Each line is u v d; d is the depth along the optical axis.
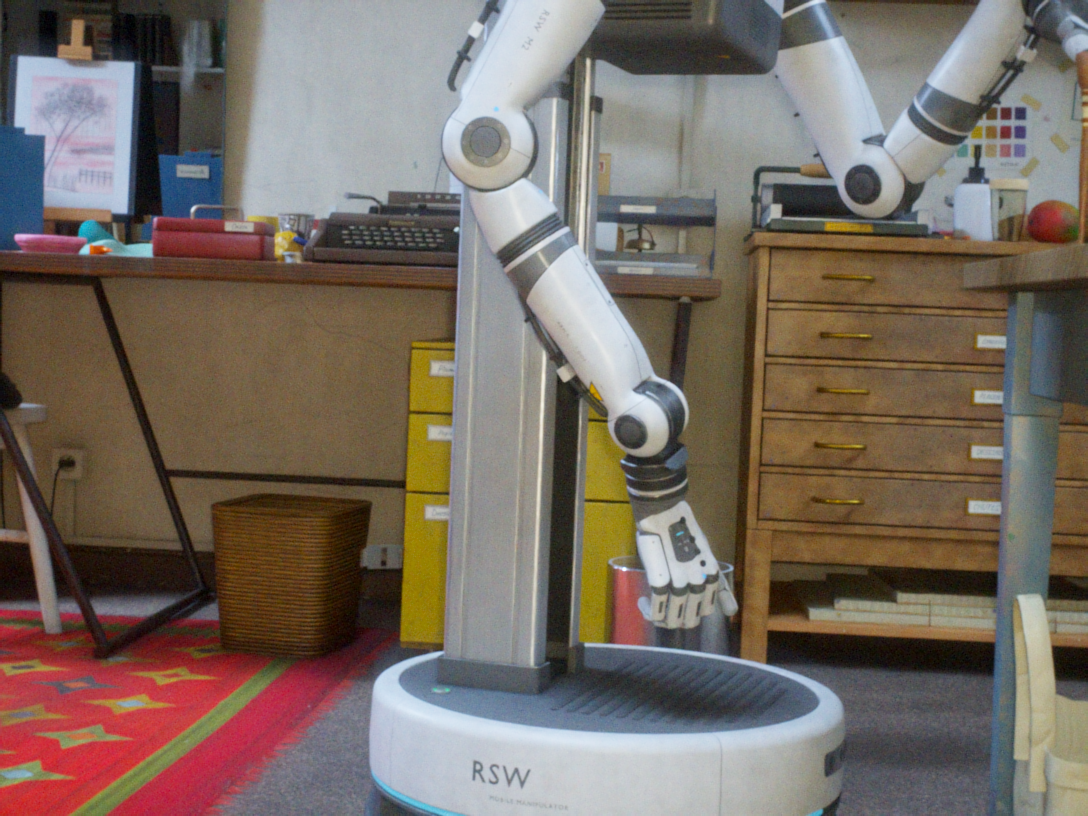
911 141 2.082
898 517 3.482
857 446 3.448
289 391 4.153
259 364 4.155
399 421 4.136
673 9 1.839
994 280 1.913
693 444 4.087
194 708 2.968
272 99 4.123
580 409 2.085
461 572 2.003
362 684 3.225
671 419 1.770
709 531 4.094
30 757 2.615
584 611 3.177
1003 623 2.055
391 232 3.292
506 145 1.741
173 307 4.164
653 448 1.772
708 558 1.836
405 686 1.987
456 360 1.997
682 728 1.840
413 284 3.125
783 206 3.888
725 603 1.867
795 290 3.477
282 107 4.122
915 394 3.469
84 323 4.182
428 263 3.182
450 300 4.114
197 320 4.161
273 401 4.157
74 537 4.197
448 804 1.837
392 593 4.145
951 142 2.076
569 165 2.037
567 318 1.764
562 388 2.113
